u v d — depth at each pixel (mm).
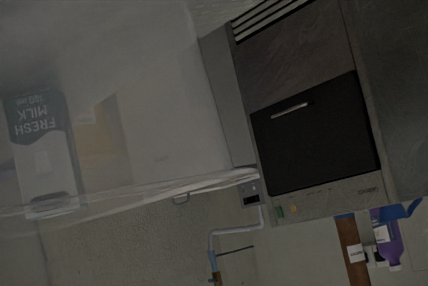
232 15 520
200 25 527
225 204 3573
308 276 3132
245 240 3475
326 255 3022
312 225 3070
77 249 3237
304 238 3122
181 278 3492
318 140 2116
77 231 3255
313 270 3101
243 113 2737
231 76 2743
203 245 3597
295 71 2177
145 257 3411
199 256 3574
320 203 2160
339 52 2019
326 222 2997
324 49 2066
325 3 2039
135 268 3371
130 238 3390
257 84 2332
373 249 2759
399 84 2011
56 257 3177
